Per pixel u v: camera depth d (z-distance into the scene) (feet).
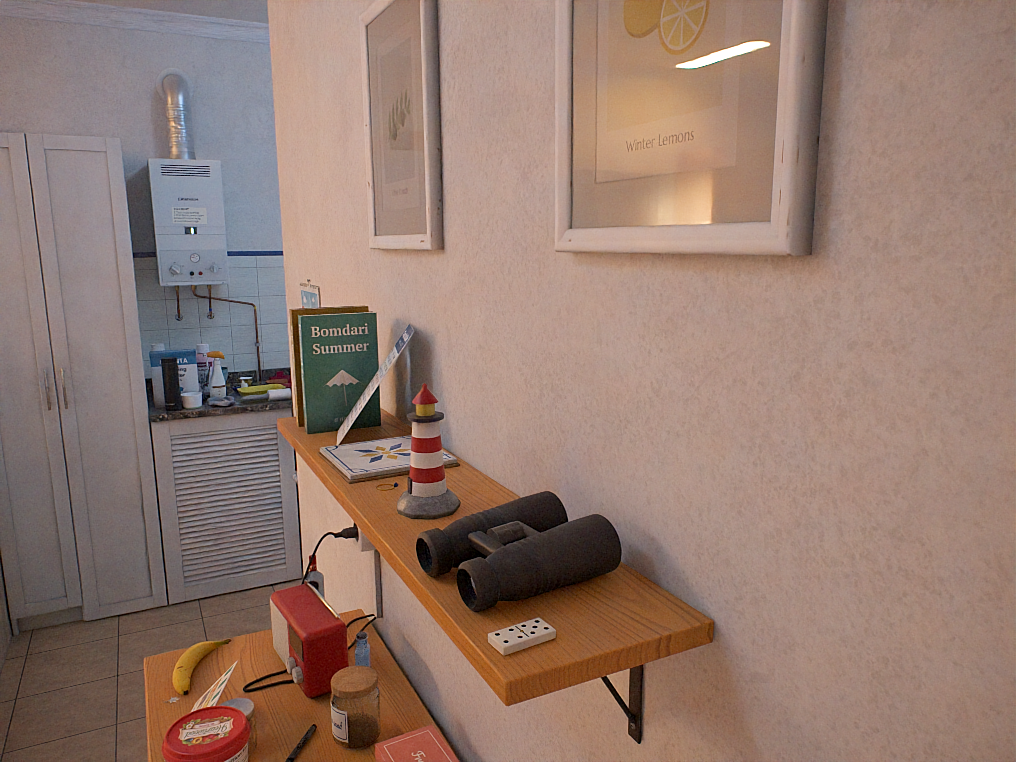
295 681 4.160
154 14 11.386
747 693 1.892
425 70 3.268
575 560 2.097
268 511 11.584
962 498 1.344
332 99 4.932
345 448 3.517
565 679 1.779
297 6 5.576
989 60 1.234
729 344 1.836
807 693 1.714
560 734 2.835
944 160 1.317
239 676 4.440
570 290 2.478
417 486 2.738
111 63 11.389
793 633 1.735
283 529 11.741
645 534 2.224
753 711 1.879
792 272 1.641
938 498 1.385
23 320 9.736
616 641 1.873
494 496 2.947
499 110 2.815
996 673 1.317
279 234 12.898
